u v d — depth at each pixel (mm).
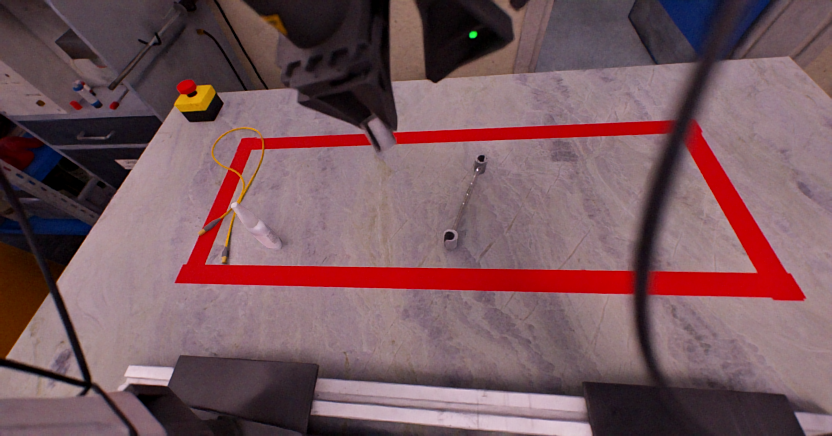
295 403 369
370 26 215
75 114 967
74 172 1433
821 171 495
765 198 483
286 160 652
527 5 1045
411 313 455
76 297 537
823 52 1098
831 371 362
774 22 1163
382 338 441
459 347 423
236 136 712
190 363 408
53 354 487
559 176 550
